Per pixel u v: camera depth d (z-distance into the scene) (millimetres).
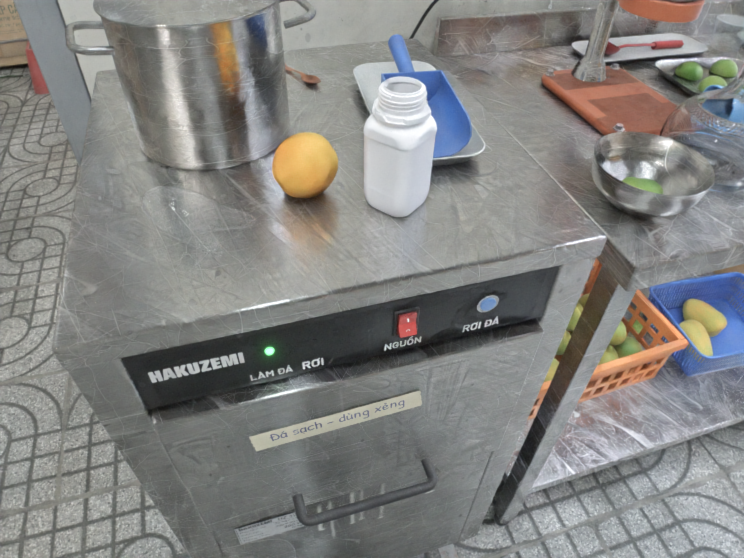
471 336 588
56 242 1892
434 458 738
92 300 454
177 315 444
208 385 510
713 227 645
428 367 573
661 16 707
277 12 557
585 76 899
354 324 513
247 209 550
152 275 478
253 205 555
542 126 815
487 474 885
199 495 616
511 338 588
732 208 675
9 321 1622
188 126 558
